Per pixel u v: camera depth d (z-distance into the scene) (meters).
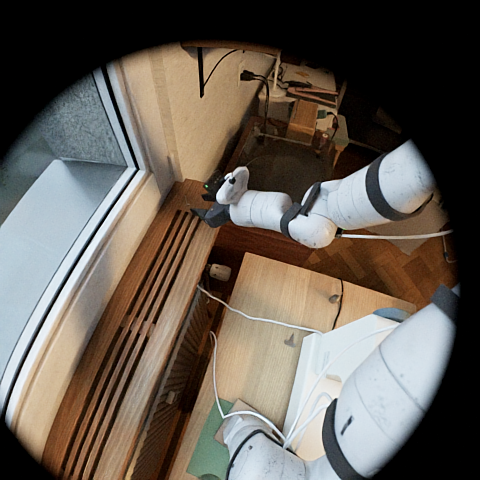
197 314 0.778
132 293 0.492
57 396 0.389
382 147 1.712
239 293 0.657
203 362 1.283
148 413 0.579
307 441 0.433
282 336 0.606
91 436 0.381
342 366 0.380
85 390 0.414
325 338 0.494
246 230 0.771
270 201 0.377
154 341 0.450
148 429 0.570
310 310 0.632
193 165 0.653
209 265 0.760
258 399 0.546
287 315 0.628
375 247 1.564
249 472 0.218
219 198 0.399
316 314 0.627
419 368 0.110
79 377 0.423
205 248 0.533
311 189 0.328
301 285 0.663
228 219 0.485
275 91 1.077
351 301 0.640
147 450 0.632
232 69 0.674
